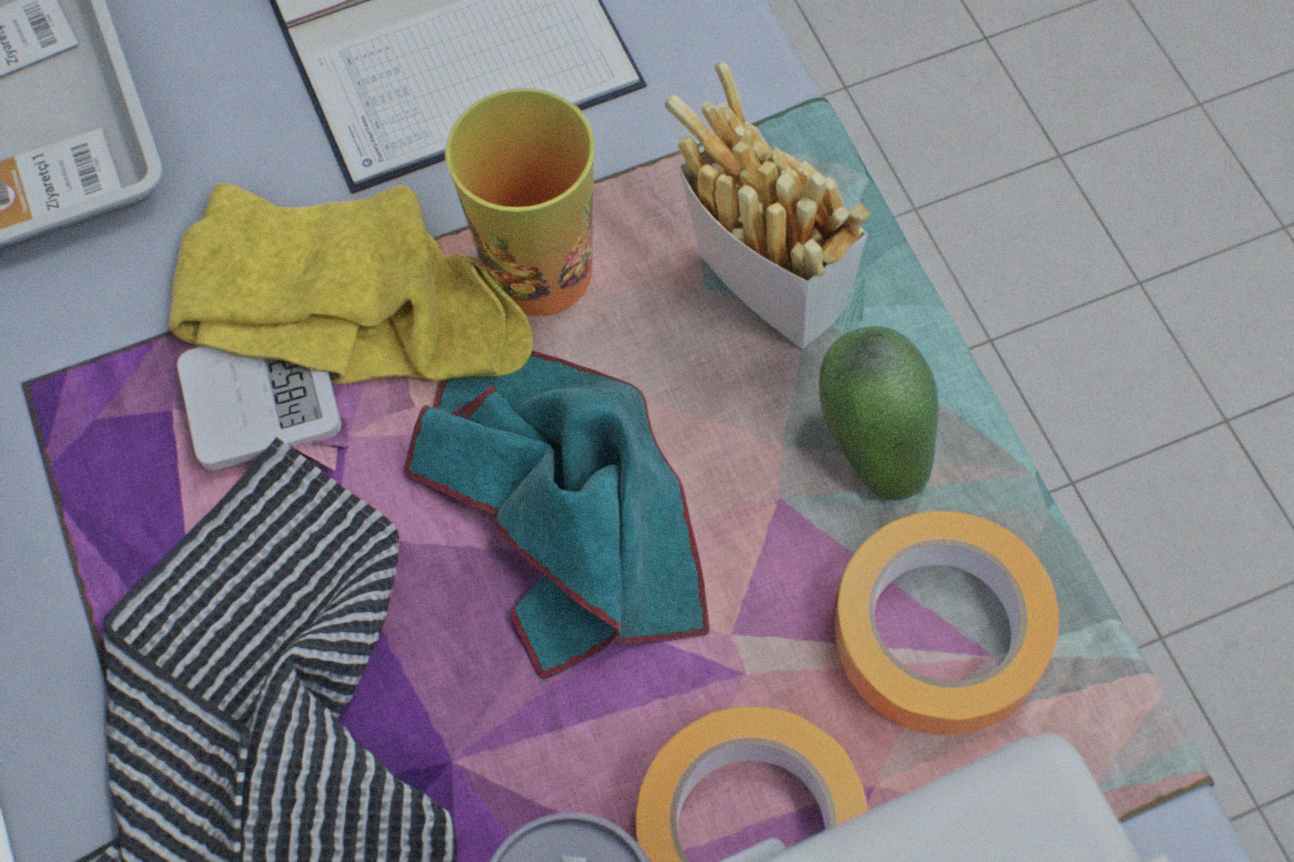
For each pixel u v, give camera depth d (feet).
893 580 3.125
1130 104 7.162
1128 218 6.915
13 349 3.365
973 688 2.930
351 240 3.365
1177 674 6.073
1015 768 1.831
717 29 3.691
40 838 2.941
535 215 3.018
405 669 3.063
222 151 3.566
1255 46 7.287
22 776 2.989
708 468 3.230
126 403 3.306
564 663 3.057
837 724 3.009
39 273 3.441
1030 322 6.709
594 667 3.060
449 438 3.173
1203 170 7.012
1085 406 6.544
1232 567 6.248
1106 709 3.013
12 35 3.682
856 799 2.848
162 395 3.312
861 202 3.478
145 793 2.921
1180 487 6.391
